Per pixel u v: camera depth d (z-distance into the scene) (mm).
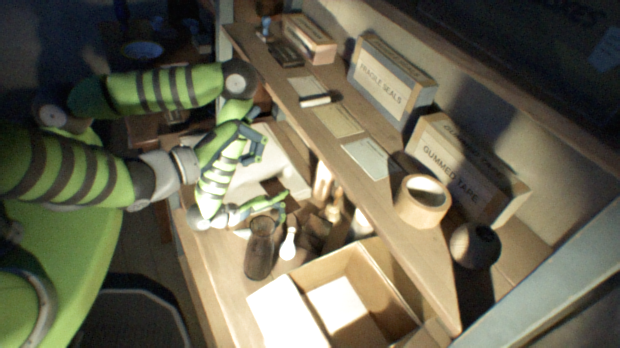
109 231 807
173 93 785
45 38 2257
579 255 345
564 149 611
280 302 809
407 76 792
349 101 917
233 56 1389
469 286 570
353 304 977
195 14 2364
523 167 682
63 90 762
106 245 789
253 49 1034
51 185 364
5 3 2042
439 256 604
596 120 324
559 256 362
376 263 914
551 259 370
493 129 719
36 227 773
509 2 373
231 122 601
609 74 309
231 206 910
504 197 597
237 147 868
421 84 769
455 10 432
